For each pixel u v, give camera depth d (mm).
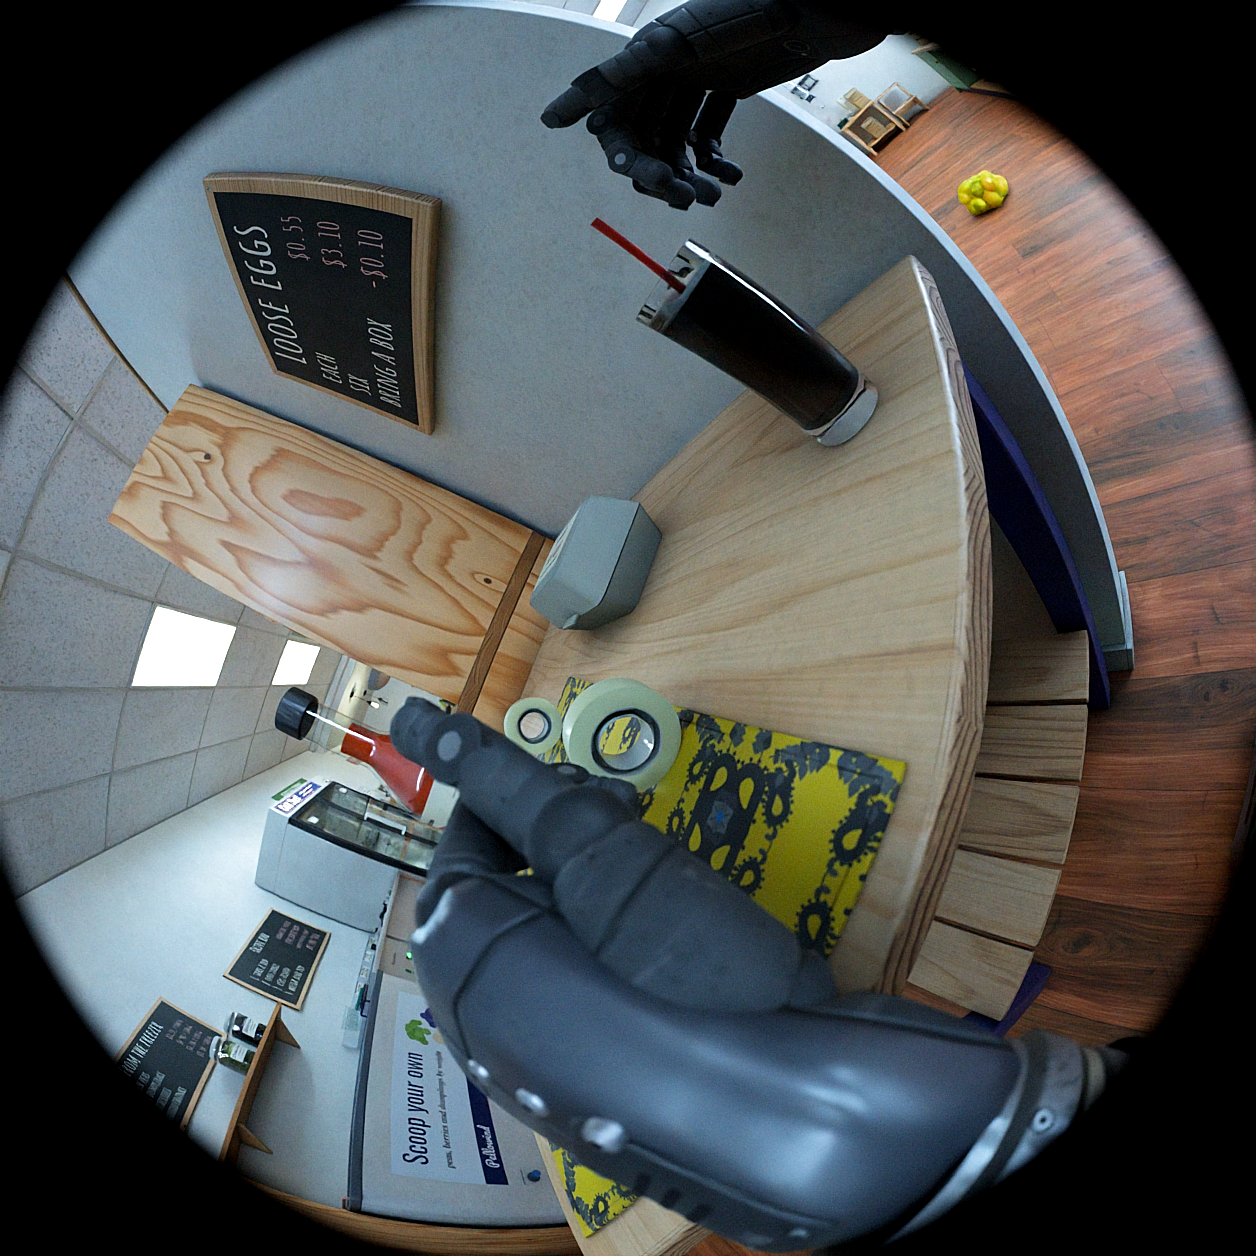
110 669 1221
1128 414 393
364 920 2378
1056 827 255
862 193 140
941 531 109
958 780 85
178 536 523
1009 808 317
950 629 96
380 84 90
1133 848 269
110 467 876
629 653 325
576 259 264
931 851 79
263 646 3296
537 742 393
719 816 152
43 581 621
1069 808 250
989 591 102
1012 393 213
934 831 80
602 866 58
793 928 98
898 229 152
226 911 1611
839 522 159
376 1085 719
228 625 2518
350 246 242
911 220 141
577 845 64
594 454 539
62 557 720
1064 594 279
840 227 171
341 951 2000
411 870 2594
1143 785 294
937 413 121
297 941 1809
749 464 263
